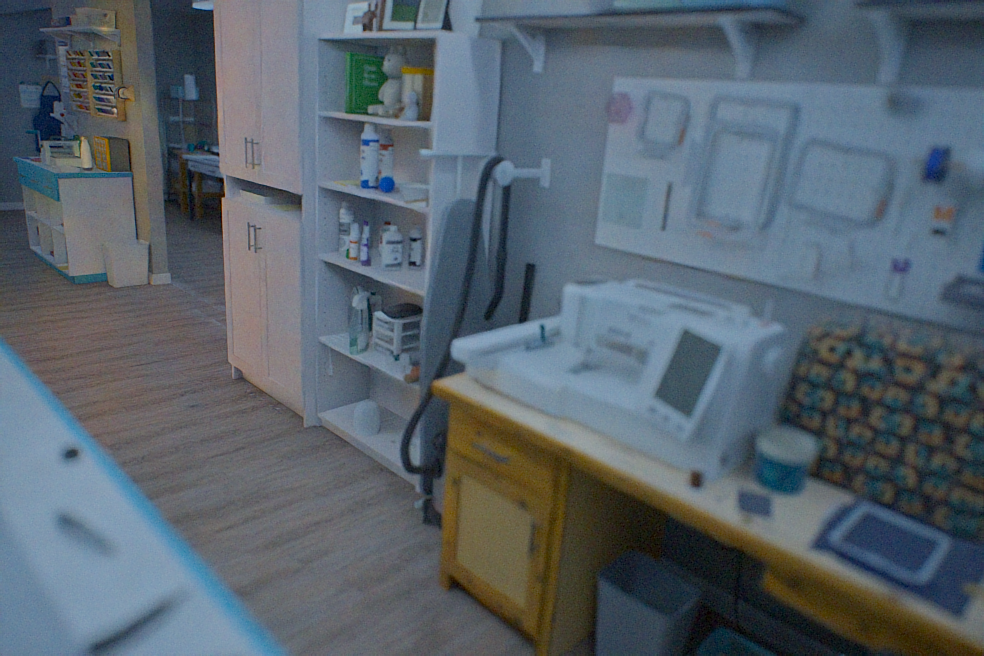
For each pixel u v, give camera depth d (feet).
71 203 17.441
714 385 5.136
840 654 6.891
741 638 6.900
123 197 18.251
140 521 3.711
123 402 11.681
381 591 7.690
